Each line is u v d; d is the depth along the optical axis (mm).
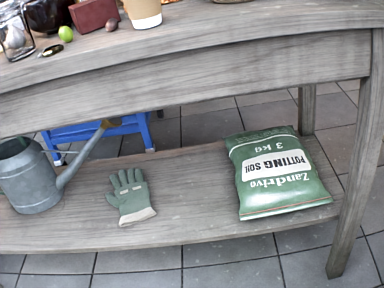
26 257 1130
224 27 418
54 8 551
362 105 506
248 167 819
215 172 932
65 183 968
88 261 1065
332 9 394
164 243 774
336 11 387
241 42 446
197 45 435
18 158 860
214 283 897
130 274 989
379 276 739
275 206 734
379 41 411
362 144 531
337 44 432
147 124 1321
